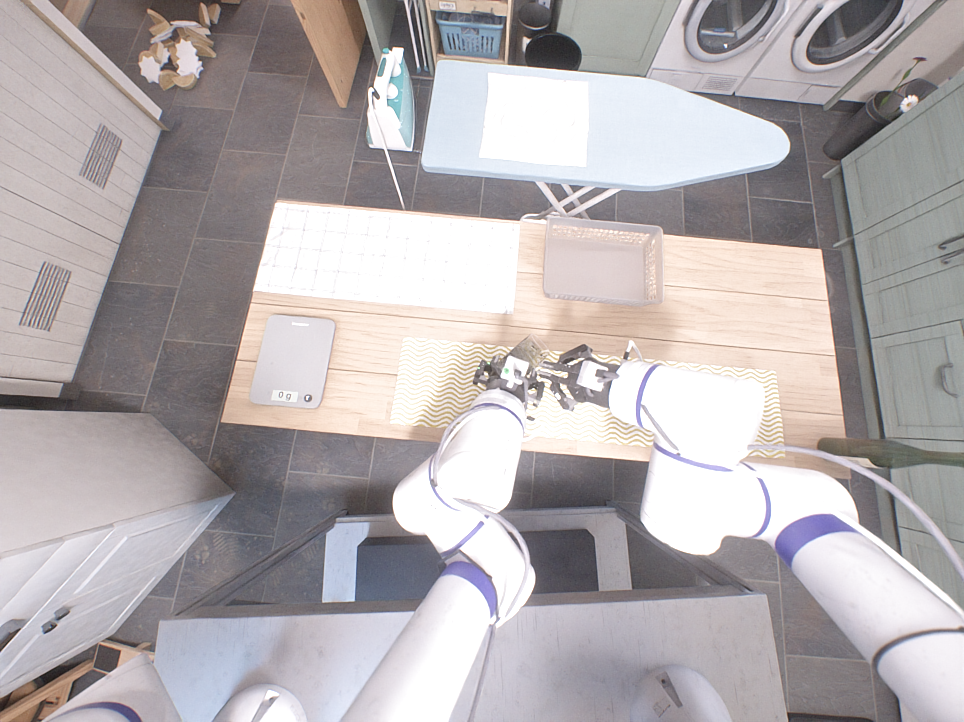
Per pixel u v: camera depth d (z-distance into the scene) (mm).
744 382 376
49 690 1216
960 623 260
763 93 1992
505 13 1707
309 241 822
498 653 656
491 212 1839
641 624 671
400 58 836
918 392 1399
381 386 752
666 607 678
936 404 1338
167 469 1354
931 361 1365
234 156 1887
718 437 371
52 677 1353
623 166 862
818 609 1456
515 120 886
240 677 640
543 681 648
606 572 1337
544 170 855
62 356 1550
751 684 652
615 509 1398
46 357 1493
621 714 638
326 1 1643
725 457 380
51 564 898
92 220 1618
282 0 2140
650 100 909
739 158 874
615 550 1354
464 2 1676
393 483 1537
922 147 1455
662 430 409
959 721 226
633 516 1278
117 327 1668
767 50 1784
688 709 576
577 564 1250
